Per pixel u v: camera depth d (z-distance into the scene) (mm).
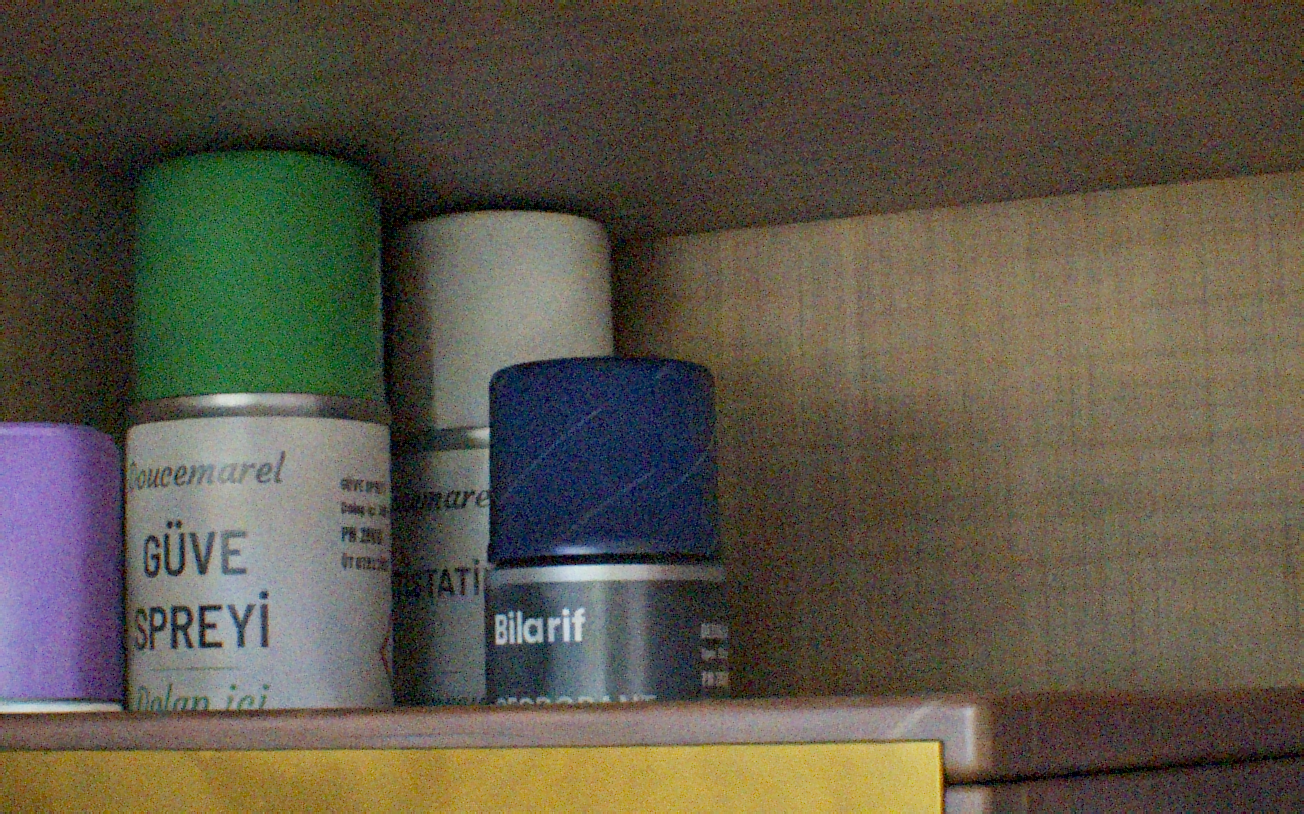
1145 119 584
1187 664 648
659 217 690
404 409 662
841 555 691
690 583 557
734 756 251
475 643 644
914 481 684
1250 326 648
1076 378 667
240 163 579
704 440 567
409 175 630
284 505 572
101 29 489
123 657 612
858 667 686
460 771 266
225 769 280
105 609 388
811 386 699
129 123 567
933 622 678
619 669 549
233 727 281
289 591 570
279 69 524
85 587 385
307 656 570
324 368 580
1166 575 652
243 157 580
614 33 504
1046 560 667
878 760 244
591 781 259
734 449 707
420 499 654
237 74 527
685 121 580
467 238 656
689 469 562
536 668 553
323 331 581
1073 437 666
